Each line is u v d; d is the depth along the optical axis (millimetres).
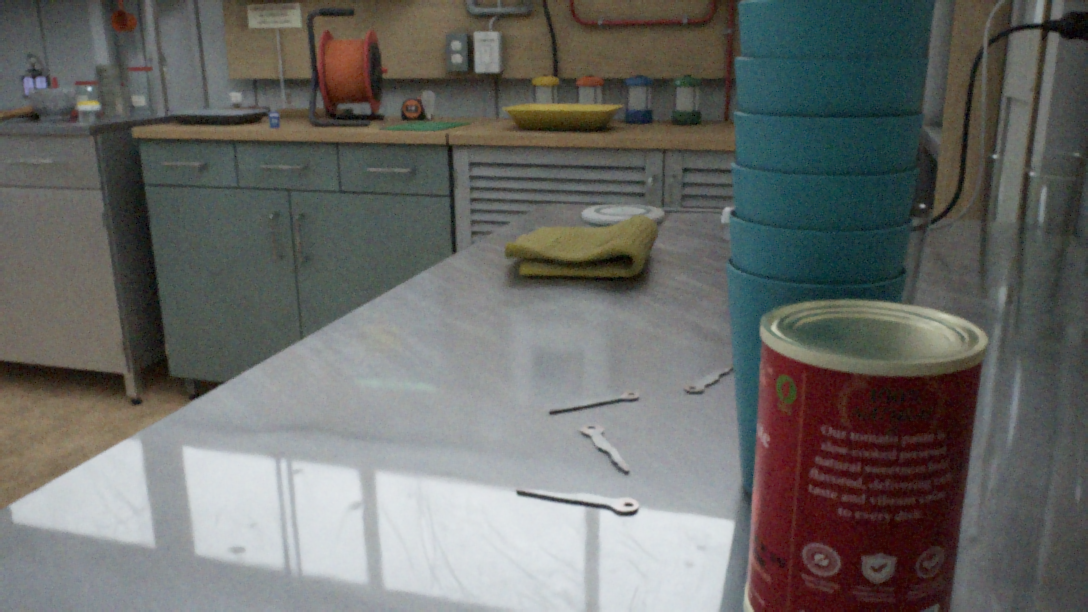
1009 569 372
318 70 2714
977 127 2017
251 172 2651
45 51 3421
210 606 353
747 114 379
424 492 442
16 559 387
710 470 461
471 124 2673
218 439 504
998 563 376
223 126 2711
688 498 433
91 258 2795
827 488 296
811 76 354
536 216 1138
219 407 548
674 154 2284
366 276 2634
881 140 358
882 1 341
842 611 304
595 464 469
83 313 2864
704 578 368
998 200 1998
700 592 359
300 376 598
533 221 1107
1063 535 396
